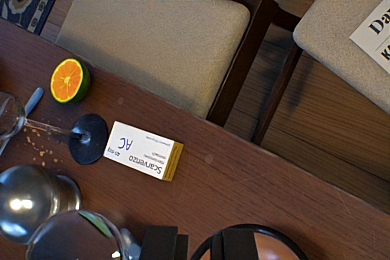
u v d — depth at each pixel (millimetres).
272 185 612
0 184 691
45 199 692
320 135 1405
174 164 679
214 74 1033
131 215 705
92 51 1196
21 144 838
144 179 705
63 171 781
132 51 1136
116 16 1179
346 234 559
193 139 678
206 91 1035
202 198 655
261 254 568
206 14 1057
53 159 796
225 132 657
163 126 705
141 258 86
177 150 676
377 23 872
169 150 668
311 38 934
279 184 608
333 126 1392
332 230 567
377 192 1302
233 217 630
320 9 934
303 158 1418
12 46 895
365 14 890
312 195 586
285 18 1167
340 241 561
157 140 680
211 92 1041
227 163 647
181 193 672
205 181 658
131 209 706
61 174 782
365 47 875
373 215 548
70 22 1251
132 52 1136
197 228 651
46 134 813
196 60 1049
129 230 702
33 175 700
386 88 850
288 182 603
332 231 567
